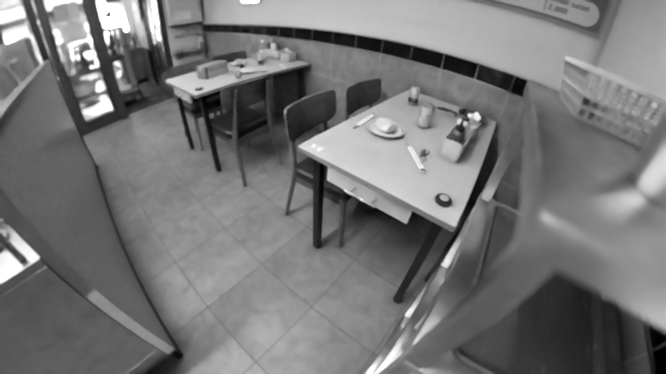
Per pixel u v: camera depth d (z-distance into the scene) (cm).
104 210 131.7
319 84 236.8
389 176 91.9
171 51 303.7
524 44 116.1
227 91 149.8
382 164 97.9
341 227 143.7
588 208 10.8
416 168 97.2
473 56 140.4
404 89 184.5
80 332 48.3
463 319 18.6
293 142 137.8
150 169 203.3
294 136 132.7
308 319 115.9
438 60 156.5
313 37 213.3
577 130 21.6
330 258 146.8
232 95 154.2
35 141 54.0
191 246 144.1
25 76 97.8
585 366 24.5
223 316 112.0
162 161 214.2
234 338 103.8
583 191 12.2
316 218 133.8
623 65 62.3
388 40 172.0
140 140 244.4
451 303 36.7
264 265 139.5
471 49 139.0
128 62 310.8
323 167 114.6
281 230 161.6
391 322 115.9
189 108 207.5
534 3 100.2
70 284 43.7
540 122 21.4
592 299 33.5
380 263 145.4
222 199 180.3
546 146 16.8
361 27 180.9
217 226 159.4
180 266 131.6
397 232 165.5
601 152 17.7
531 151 18.2
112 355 59.8
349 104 159.8
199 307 113.8
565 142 18.2
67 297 43.6
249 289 126.3
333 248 152.9
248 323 111.0
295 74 250.5
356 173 92.2
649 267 7.2
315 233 142.3
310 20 206.5
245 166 214.8
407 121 132.7
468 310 17.8
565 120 23.8
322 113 149.6
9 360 30.1
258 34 255.9
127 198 171.1
